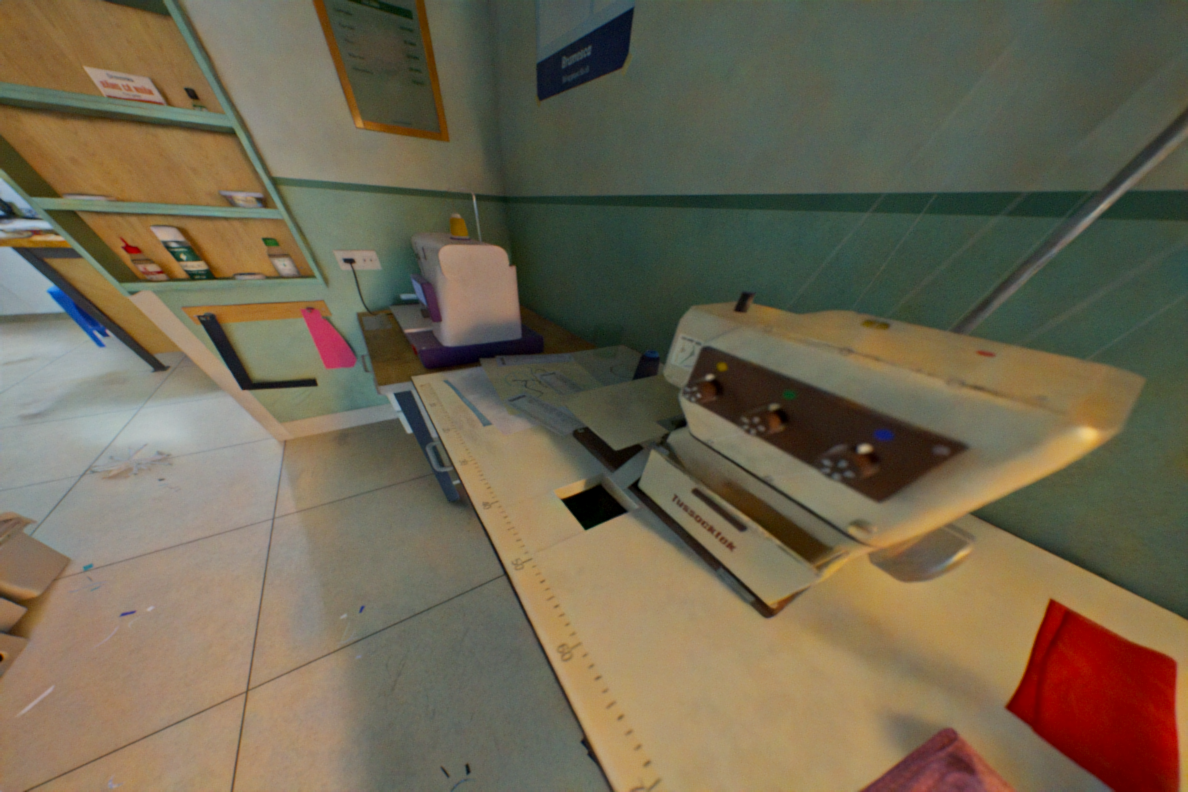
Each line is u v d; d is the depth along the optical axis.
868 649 0.279
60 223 0.728
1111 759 0.225
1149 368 0.295
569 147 0.821
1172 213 0.263
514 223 1.227
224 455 1.337
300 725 0.667
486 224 1.235
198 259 0.889
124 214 0.824
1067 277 0.312
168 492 1.158
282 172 0.905
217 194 0.872
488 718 0.692
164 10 0.659
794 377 0.210
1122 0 0.249
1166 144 0.229
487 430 0.523
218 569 0.932
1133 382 0.190
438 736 0.665
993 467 0.148
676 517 0.356
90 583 0.880
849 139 0.400
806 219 0.467
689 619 0.292
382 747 0.647
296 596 0.881
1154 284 0.279
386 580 0.933
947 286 0.379
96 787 0.584
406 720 0.682
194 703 0.686
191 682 0.715
